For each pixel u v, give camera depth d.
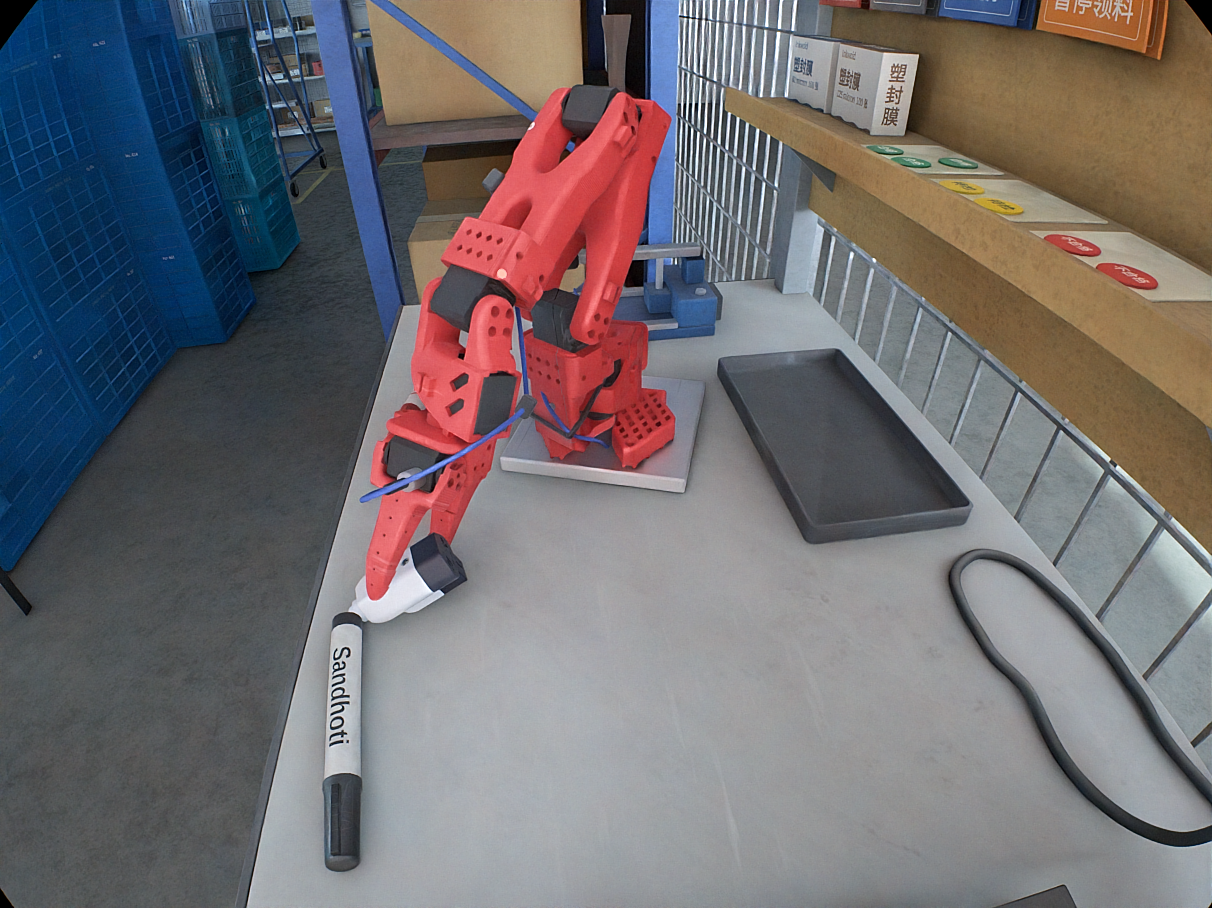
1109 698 0.317
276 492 1.683
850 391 0.559
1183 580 1.356
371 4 1.073
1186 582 1.350
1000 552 0.397
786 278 0.721
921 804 0.281
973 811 0.277
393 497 0.338
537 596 0.387
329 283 2.847
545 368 0.401
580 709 0.327
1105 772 0.285
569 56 1.184
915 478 0.463
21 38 1.403
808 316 0.687
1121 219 0.294
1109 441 0.321
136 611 1.357
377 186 1.161
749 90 0.935
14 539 1.474
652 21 1.007
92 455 1.819
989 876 0.253
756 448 0.497
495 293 0.328
